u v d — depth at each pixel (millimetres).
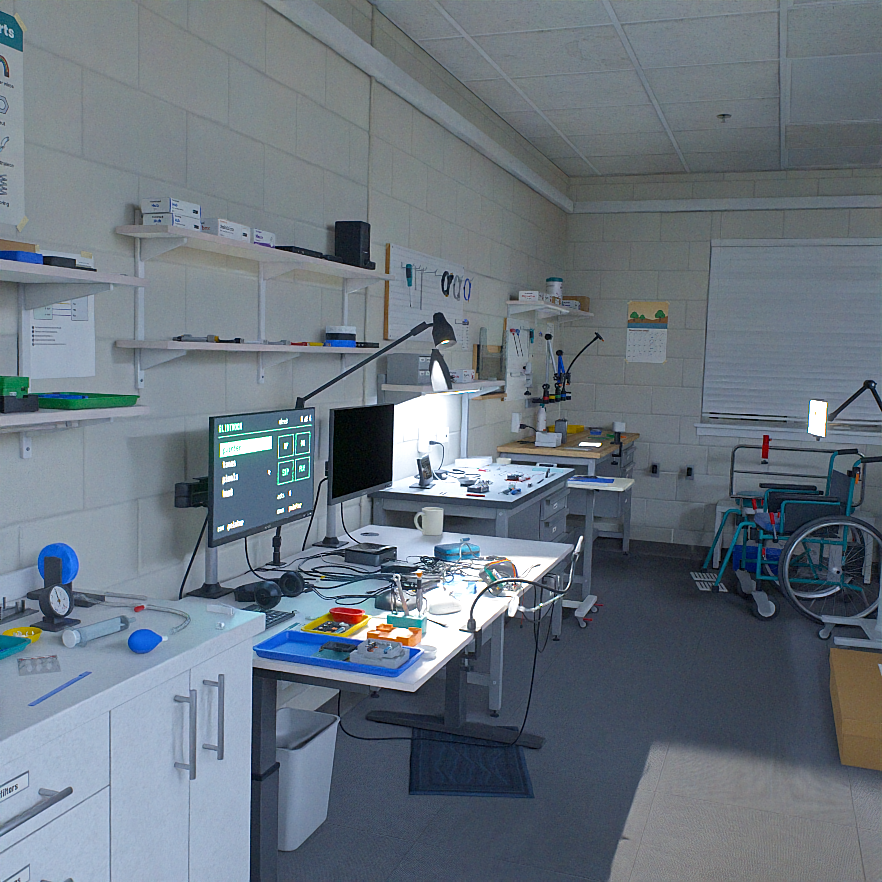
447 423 4713
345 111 3439
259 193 2917
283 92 3017
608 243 6879
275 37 2950
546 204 6346
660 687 4156
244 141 2820
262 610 2427
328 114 3315
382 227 3814
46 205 2087
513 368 5720
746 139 5571
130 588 2445
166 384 2534
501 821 2922
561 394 6687
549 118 5220
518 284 5806
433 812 2965
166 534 2575
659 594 5795
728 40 3858
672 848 2792
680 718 3805
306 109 3164
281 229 3057
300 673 2041
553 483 4292
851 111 4921
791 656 4653
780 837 2877
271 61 2936
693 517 6832
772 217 6499
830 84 4457
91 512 2286
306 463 2795
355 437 3109
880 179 6262
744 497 6354
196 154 2598
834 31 3714
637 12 3578
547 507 4353
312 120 3208
